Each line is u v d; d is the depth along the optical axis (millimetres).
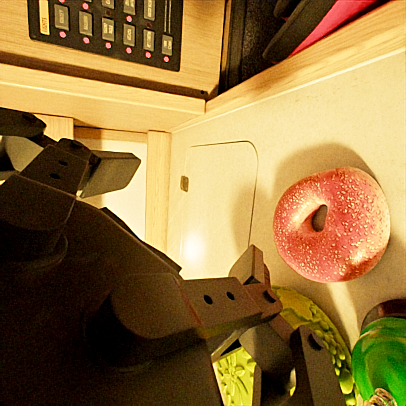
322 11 145
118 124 561
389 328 116
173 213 632
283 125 226
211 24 366
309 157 197
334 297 174
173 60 353
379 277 144
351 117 161
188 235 509
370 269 142
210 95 389
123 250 56
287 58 195
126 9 312
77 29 300
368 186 137
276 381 72
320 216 186
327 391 56
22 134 78
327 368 64
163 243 708
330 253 149
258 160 266
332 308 176
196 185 461
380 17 126
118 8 313
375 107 146
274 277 240
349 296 163
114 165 107
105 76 325
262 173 259
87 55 312
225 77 381
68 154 68
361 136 155
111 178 113
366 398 110
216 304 51
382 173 143
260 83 229
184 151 536
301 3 148
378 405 96
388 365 102
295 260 176
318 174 169
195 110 357
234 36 357
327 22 151
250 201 282
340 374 141
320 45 163
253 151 275
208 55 374
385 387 100
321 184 162
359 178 142
